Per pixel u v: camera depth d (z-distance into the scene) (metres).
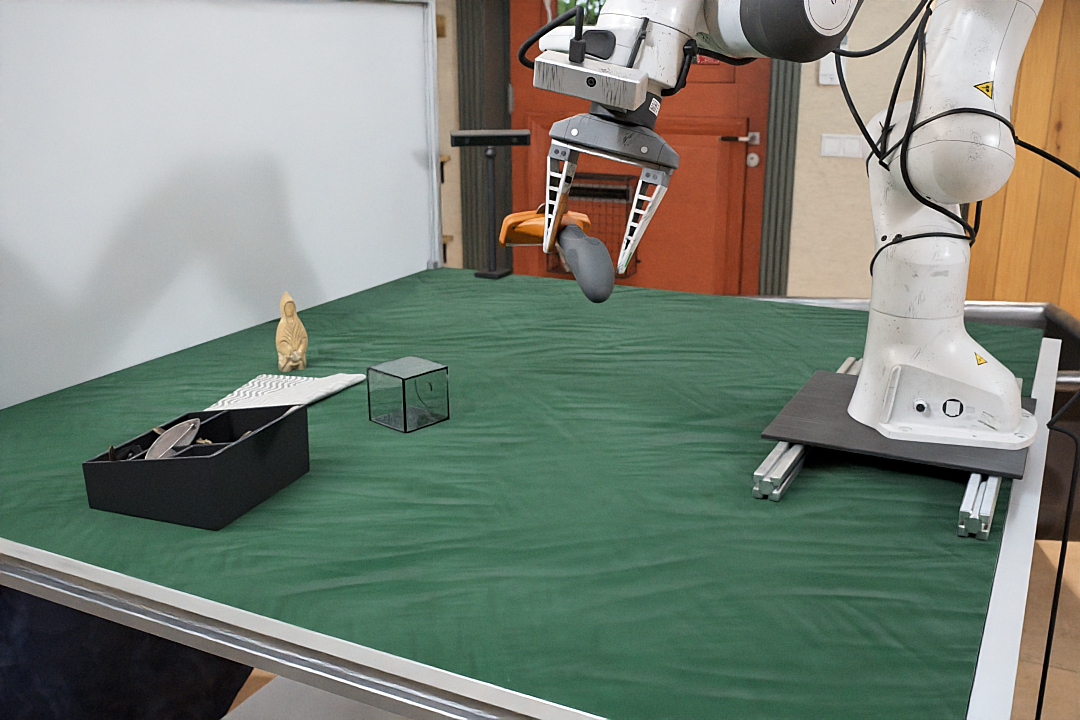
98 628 1.911
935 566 1.026
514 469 1.263
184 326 1.764
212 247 1.798
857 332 1.867
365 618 0.934
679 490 1.203
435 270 2.392
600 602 0.960
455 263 4.635
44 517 1.136
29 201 1.474
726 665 0.862
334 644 0.906
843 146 3.803
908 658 0.871
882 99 3.714
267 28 1.850
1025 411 1.326
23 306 1.486
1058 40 4.645
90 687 1.884
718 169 4.213
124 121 1.601
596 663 0.865
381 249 2.239
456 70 4.387
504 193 4.627
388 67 2.179
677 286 4.411
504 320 1.953
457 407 1.481
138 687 1.941
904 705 0.809
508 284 2.250
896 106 1.279
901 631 0.912
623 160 0.953
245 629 0.969
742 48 0.943
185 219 1.736
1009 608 0.955
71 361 1.571
